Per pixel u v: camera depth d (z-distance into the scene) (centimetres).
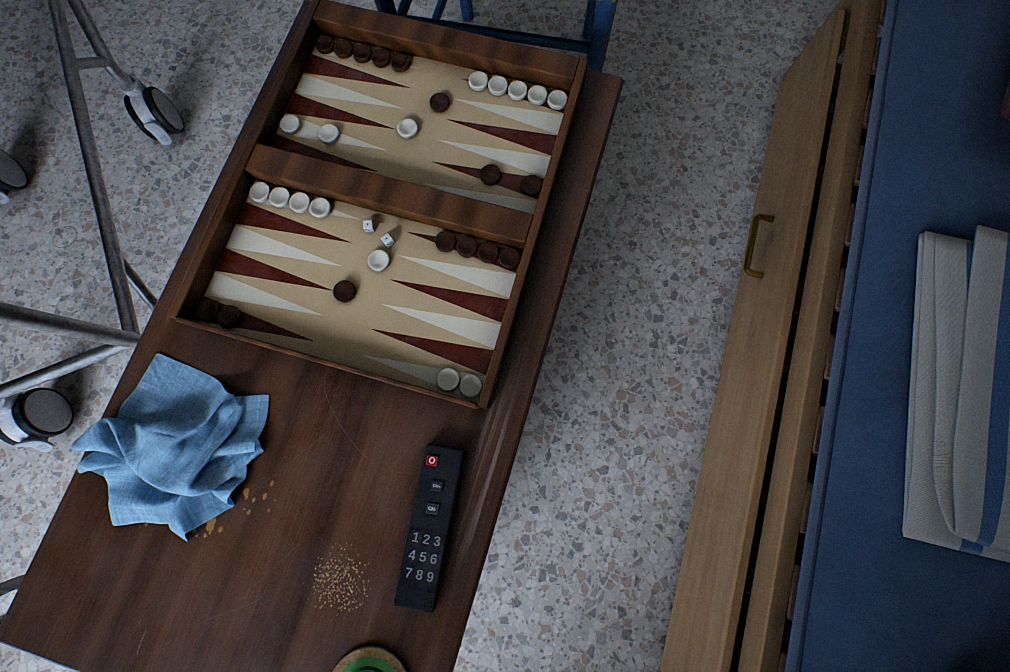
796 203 79.4
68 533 51.0
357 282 56.2
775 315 75.2
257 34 116.0
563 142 57.1
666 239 102.5
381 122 61.1
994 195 59.5
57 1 85.1
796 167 83.6
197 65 114.1
